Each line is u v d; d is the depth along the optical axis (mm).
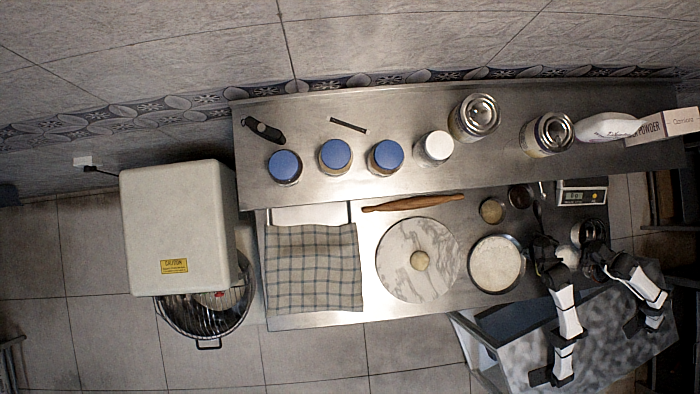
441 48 869
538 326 1647
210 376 2425
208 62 812
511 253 1605
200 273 1455
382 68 971
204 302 1968
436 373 2477
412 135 1090
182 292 1459
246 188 1071
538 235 1434
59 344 2389
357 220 1600
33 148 1248
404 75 1037
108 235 2422
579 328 1296
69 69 717
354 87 1102
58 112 947
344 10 663
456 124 1024
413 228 1571
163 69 809
